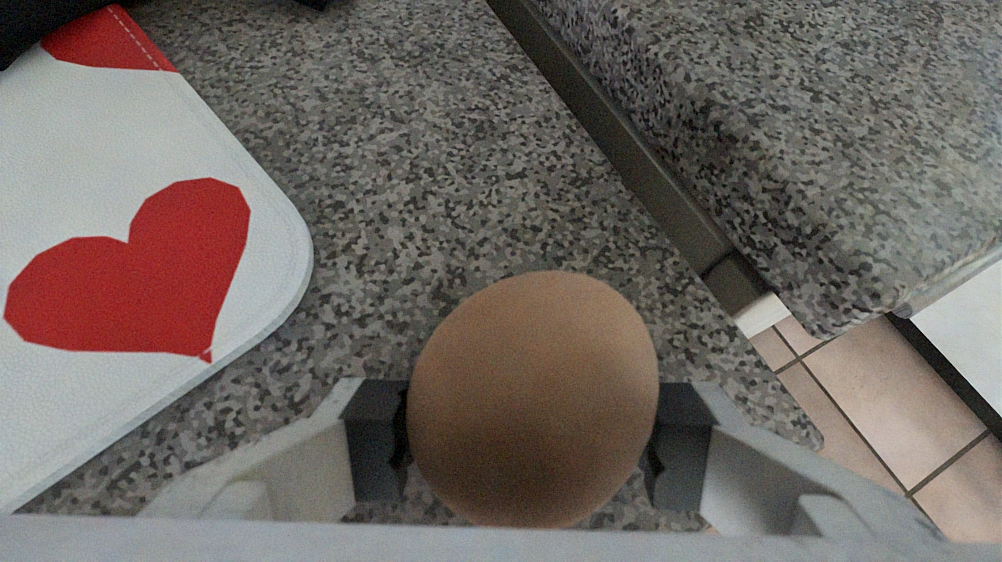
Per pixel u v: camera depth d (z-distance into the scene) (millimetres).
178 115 137
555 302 64
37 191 122
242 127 142
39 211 120
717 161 137
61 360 105
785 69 141
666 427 77
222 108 145
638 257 132
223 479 63
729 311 160
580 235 134
